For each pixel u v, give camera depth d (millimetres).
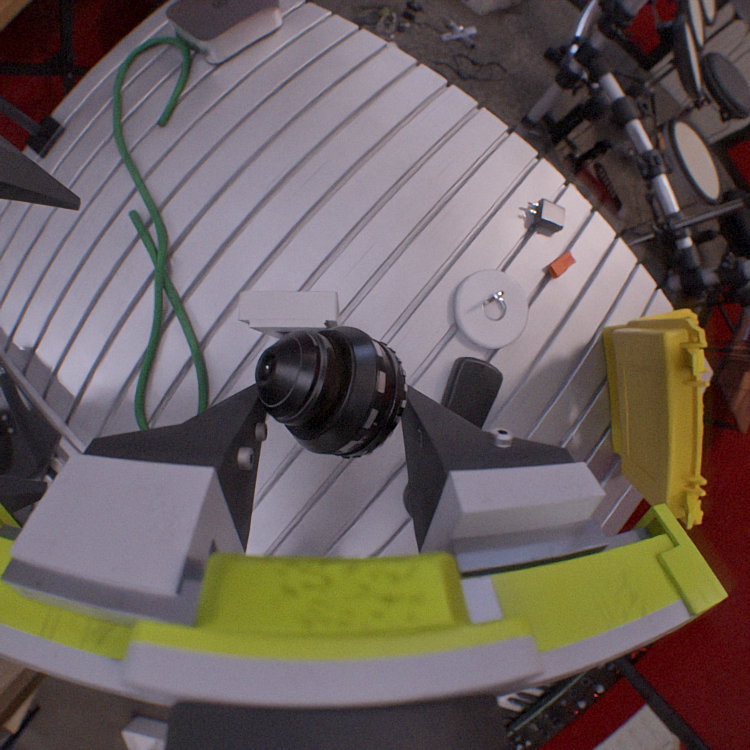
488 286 394
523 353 417
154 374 372
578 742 601
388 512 413
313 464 400
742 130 1061
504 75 1163
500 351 414
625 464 355
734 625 515
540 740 595
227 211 367
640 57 1185
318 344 98
